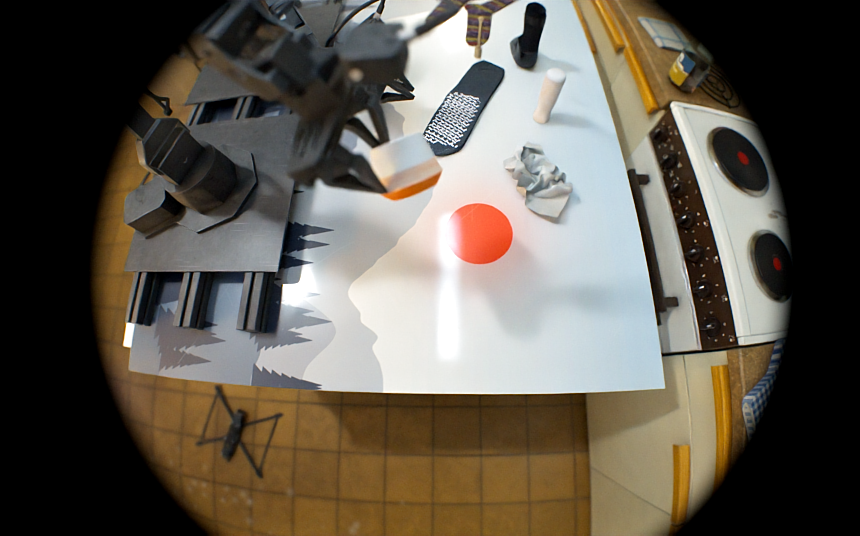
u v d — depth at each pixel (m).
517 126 0.685
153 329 0.558
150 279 0.561
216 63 0.203
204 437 1.246
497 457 1.223
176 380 1.321
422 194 0.635
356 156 0.289
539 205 0.611
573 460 1.211
